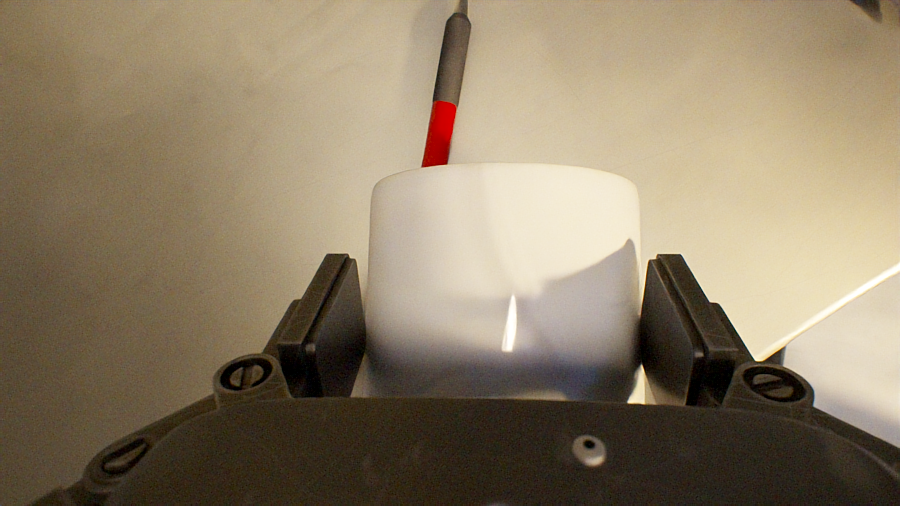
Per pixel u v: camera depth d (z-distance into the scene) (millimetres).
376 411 81
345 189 224
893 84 206
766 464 72
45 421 226
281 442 77
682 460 72
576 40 220
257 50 235
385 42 229
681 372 120
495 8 226
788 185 206
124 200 234
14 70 244
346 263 145
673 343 125
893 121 205
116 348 227
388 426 78
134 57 240
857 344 372
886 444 100
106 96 239
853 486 70
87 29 244
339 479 71
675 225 209
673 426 77
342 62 230
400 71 227
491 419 79
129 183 234
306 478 71
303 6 235
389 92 227
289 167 228
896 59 207
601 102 217
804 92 209
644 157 213
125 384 225
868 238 201
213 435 79
